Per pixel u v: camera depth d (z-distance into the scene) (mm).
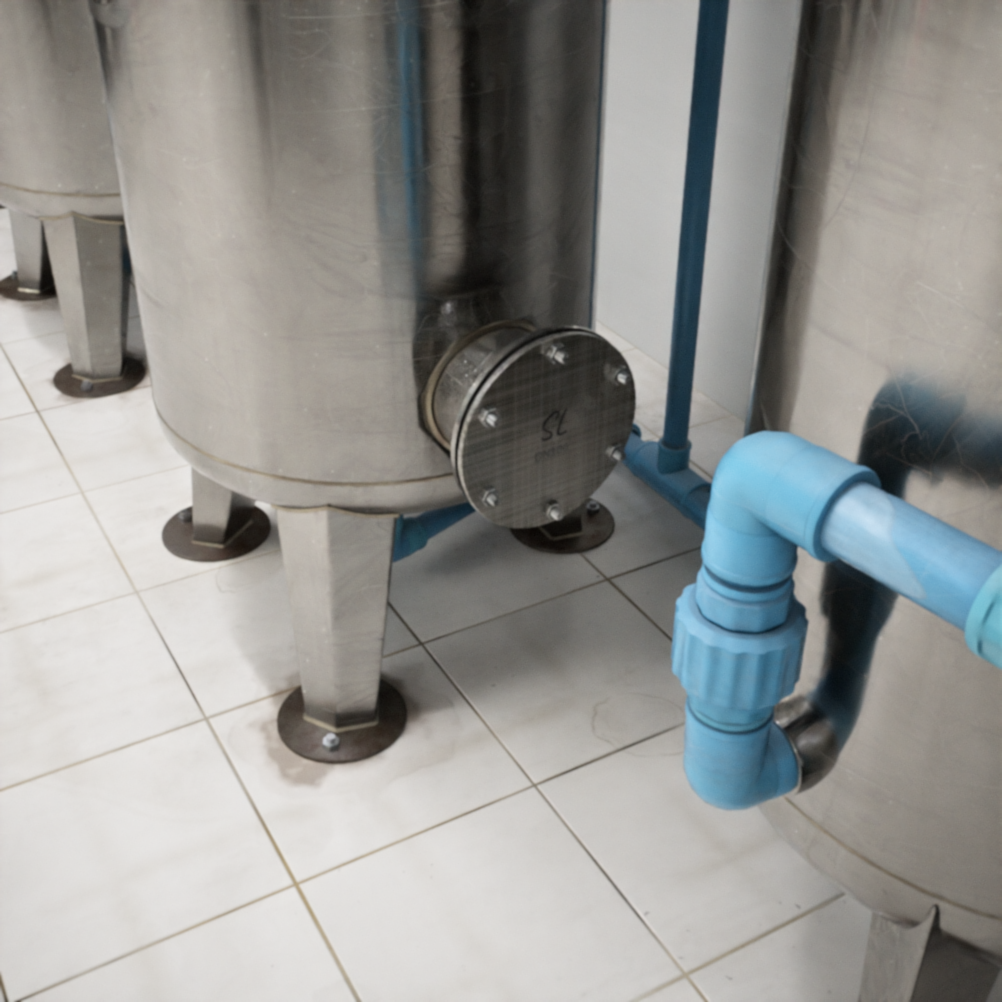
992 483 552
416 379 973
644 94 1581
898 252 545
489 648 1216
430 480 1023
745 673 614
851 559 540
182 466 1486
